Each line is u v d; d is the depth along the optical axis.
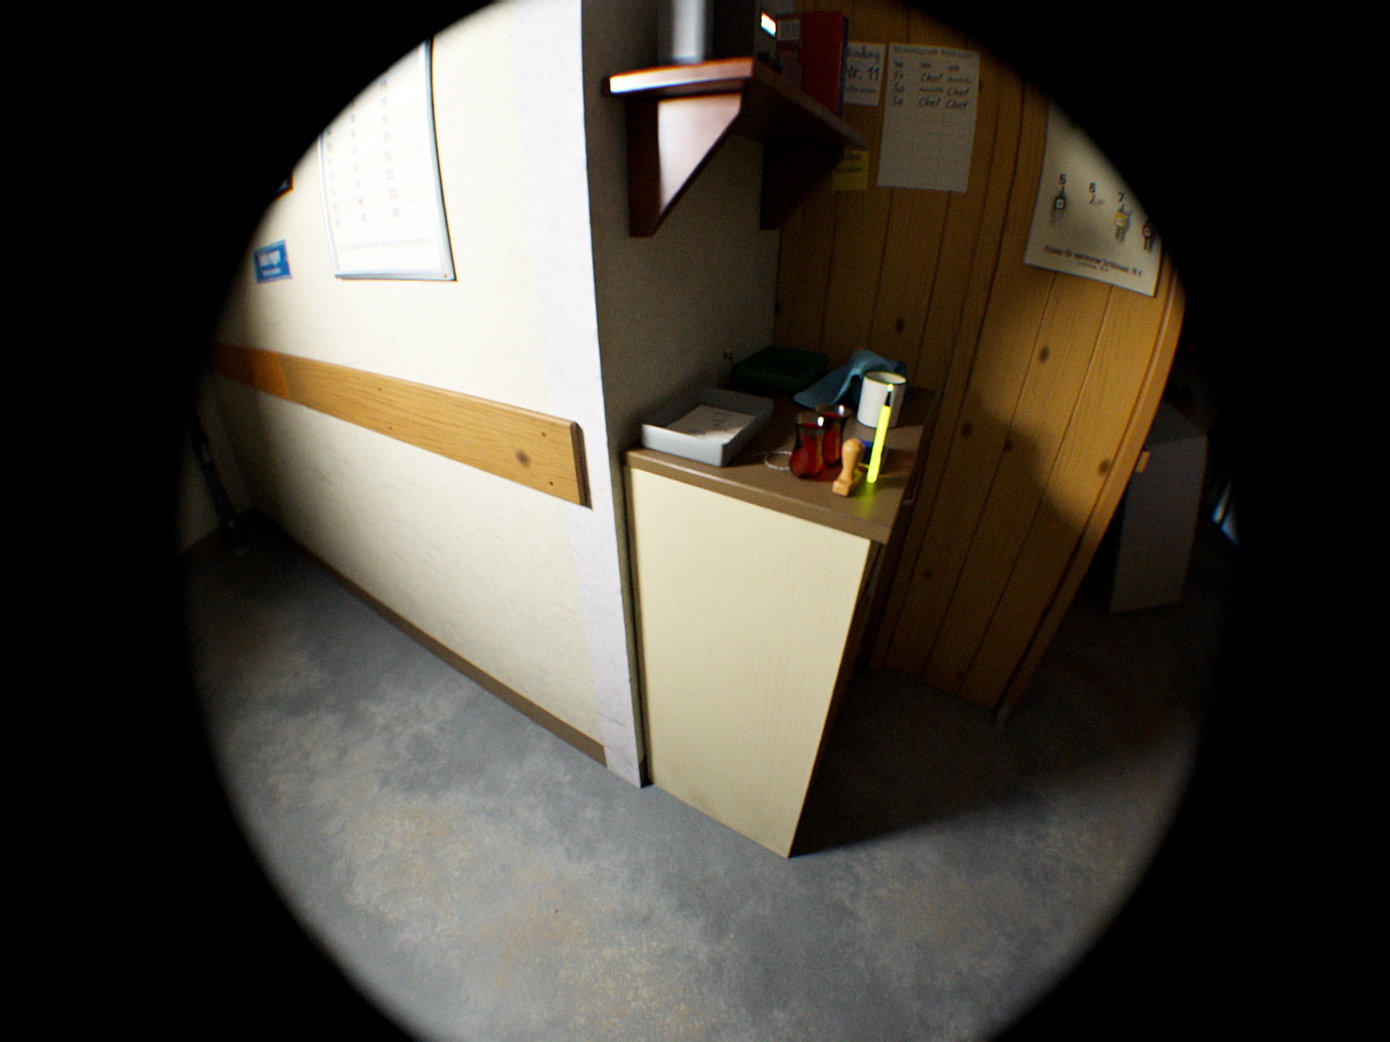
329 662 1.642
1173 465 1.566
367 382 1.050
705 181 0.832
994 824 1.250
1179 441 1.516
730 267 1.010
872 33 0.895
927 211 1.033
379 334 0.970
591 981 0.963
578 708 1.294
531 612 1.175
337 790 1.263
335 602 1.900
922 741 1.474
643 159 0.624
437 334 0.873
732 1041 0.880
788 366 1.231
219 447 2.048
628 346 0.771
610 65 0.555
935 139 0.952
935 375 1.196
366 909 1.022
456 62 0.581
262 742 1.348
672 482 0.798
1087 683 1.644
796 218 1.160
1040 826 1.235
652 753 1.272
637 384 0.822
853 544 0.684
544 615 1.150
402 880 1.094
